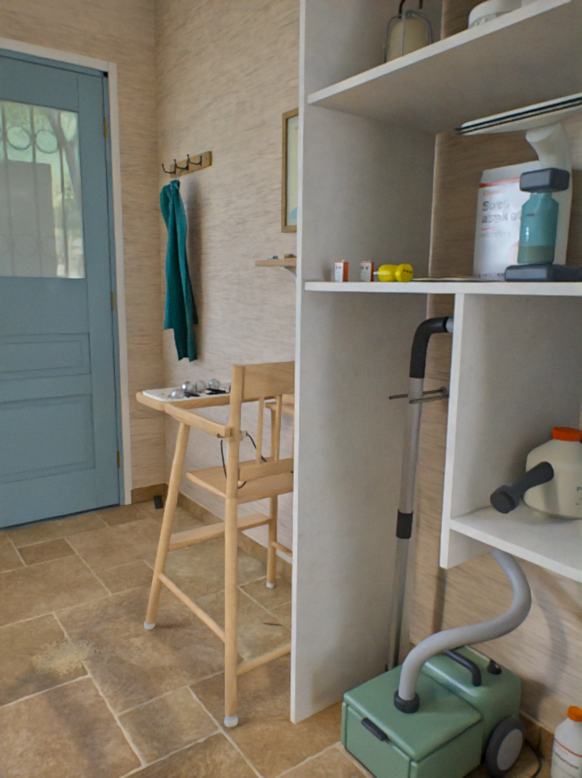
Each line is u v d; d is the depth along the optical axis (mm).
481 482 1119
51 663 1797
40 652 1852
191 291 2726
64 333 2806
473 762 1353
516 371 1132
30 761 1429
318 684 1590
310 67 1289
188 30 2572
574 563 910
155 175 2946
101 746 1478
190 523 2872
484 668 1457
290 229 2077
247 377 1539
